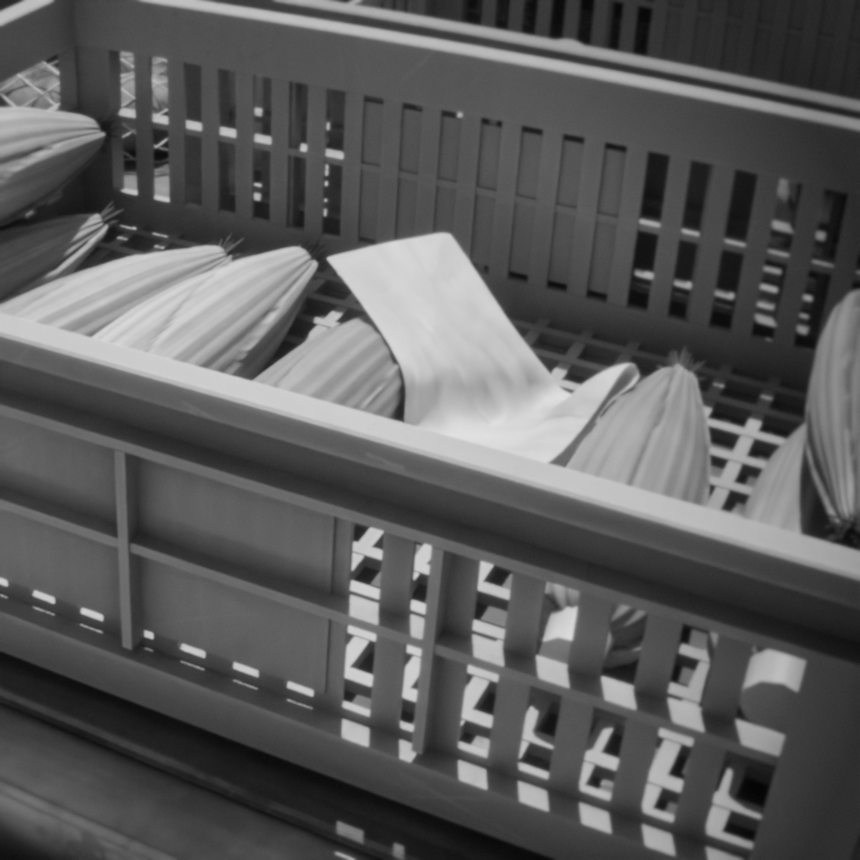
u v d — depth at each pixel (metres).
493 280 0.820
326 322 0.813
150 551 0.541
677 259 0.801
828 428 0.531
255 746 0.559
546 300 0.809
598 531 0.442
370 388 0.674
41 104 1.025
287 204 0.864
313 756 0.547
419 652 0.592
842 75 1.031
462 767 0.521
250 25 0.818
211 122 0.861
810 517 0.558
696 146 0.727
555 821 0.504
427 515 0.482
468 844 0.531
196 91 0.899
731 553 0.423
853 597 0.409
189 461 0.509
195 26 0.836
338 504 0.487
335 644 0.529
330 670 0.536
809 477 0.588
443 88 0.780
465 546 0.469
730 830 0.532
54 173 0.802
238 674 0.560
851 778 0.438
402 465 0.466
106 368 0.507
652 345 0.790
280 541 0.517
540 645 0.594
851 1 1.004
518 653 0.491
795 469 0.599
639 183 0.752
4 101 1.035
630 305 0.799
